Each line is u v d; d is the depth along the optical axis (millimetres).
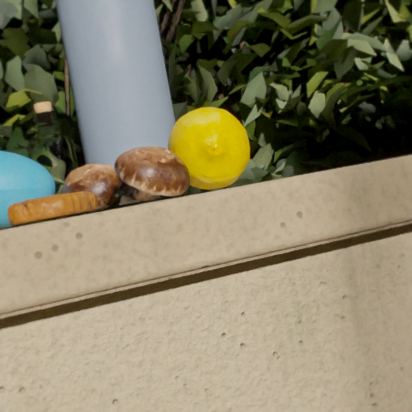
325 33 1022
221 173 499
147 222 417
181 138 500
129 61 564
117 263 408
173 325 452
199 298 459
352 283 506
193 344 456
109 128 564
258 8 973
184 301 455
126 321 440
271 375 477
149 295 446
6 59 852
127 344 439
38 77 833
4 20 861
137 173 446
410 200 492
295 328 486
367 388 506
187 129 499
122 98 562
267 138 1032
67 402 423
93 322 432
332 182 468
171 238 422
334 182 468
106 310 435
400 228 524
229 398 464
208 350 460
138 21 571
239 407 467
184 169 461
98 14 561
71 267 398
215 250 433
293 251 488
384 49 1001
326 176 467
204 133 492
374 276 513
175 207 424
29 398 415
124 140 563
